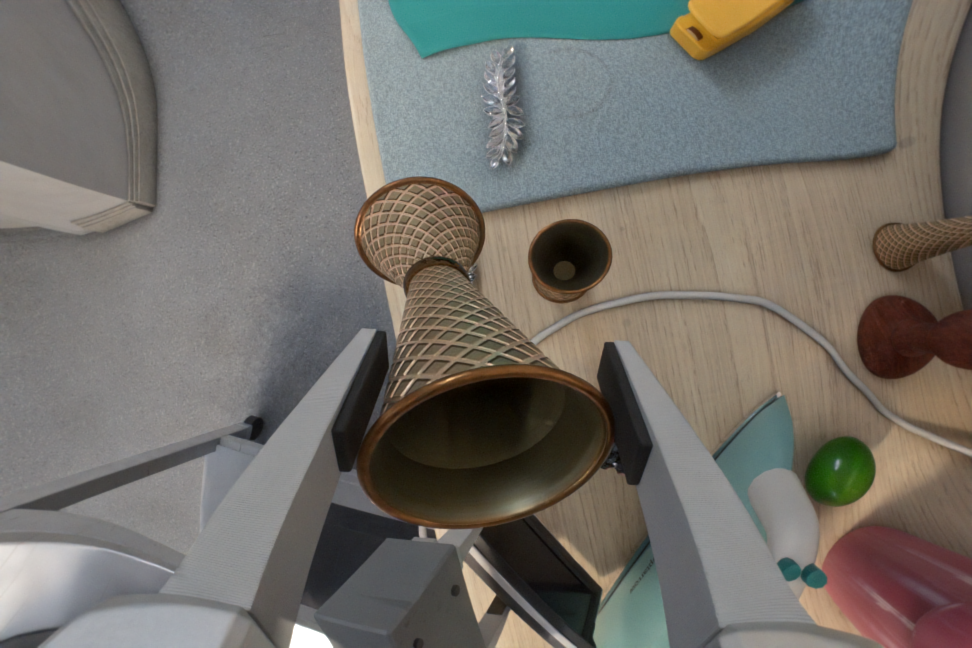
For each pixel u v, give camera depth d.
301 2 1.293
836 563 0.342
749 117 0.351
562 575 0.346
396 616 0.185
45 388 1.423
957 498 0.351
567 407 0.099
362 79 0.395
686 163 0.358
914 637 0.272
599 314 0.379
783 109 0.347
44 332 1.419
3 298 1.428
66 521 0.603
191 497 1.362
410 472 0.098
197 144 1.335
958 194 0.342
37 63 1.102
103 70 1.227
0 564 0.567
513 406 0.114
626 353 0.097
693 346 0.372
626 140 0.362
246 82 1.315
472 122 0.374
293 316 1.310
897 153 0.348
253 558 0.052
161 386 1.362
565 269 0.340
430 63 0.377
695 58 0.351
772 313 0.365
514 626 0.392
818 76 0.342
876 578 0.305
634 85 0.360
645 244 0.374
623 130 0.362
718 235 0.368
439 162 0.378
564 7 0.362
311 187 1.297
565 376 0.077
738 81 0.350
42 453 1.429
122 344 1.378
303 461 0.066
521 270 0.385
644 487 0.078
